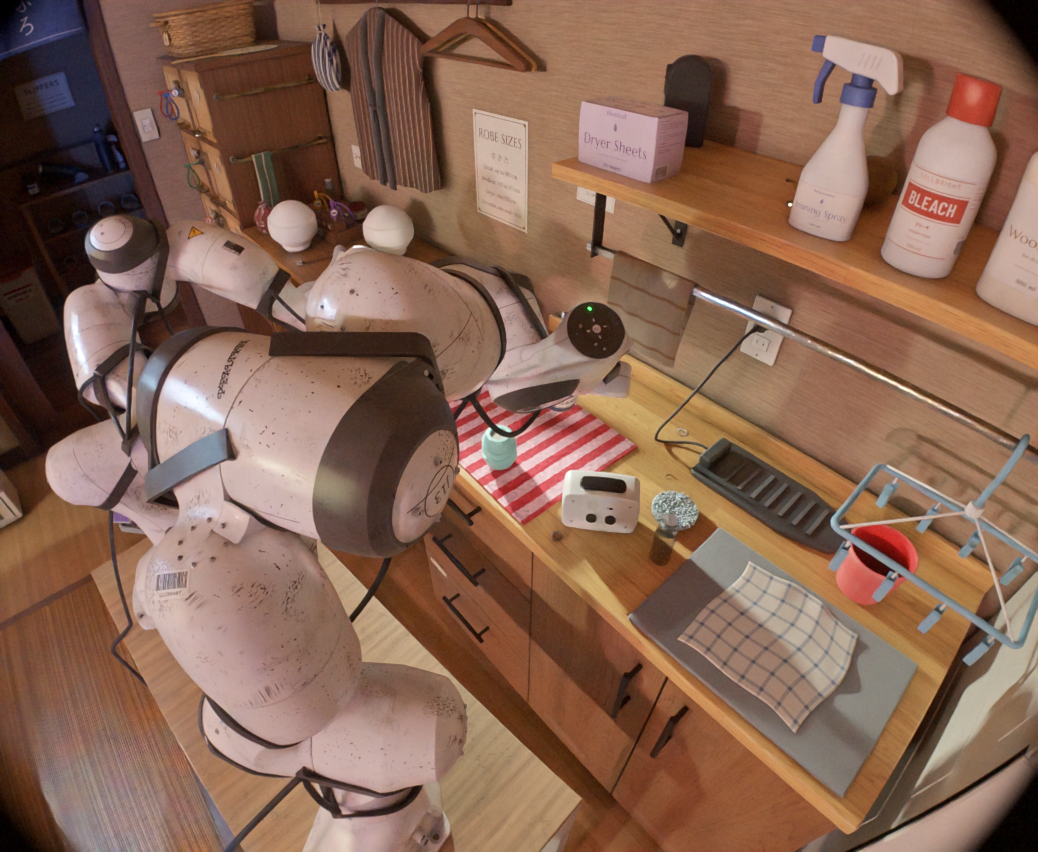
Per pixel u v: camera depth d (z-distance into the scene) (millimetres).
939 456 827
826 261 562
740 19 767
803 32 710
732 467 1042
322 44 1581
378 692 479
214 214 2087
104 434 745
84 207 3218
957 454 802
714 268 1011
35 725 1443
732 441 1113
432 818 690
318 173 1972
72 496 733
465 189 1487
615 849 1256
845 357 645
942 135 455
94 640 1671
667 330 841
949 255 505
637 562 903
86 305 809
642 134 699
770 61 766
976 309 481
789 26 720
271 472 285
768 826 787
